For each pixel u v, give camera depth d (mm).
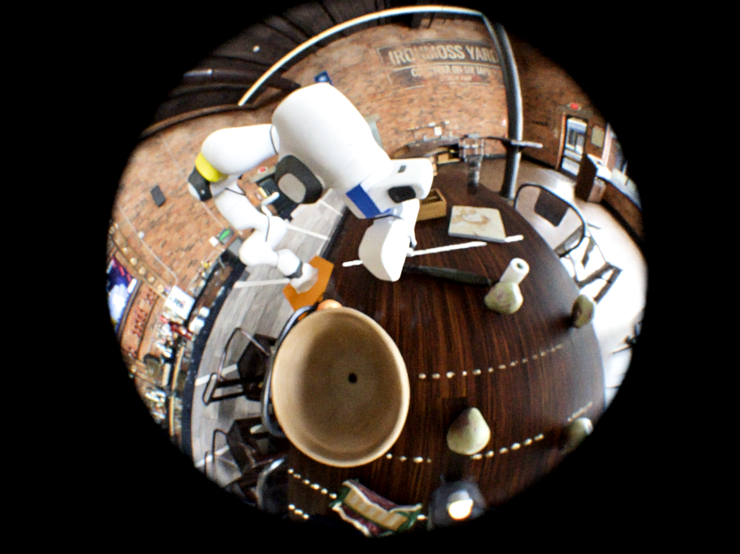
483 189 568
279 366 210
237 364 543
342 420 172
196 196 159
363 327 248
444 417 153
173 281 1028
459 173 792
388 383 198
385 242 174
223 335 653
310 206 1975
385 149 4018
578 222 774
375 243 184
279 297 1301
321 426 150
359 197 147
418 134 3452
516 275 215
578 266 341
